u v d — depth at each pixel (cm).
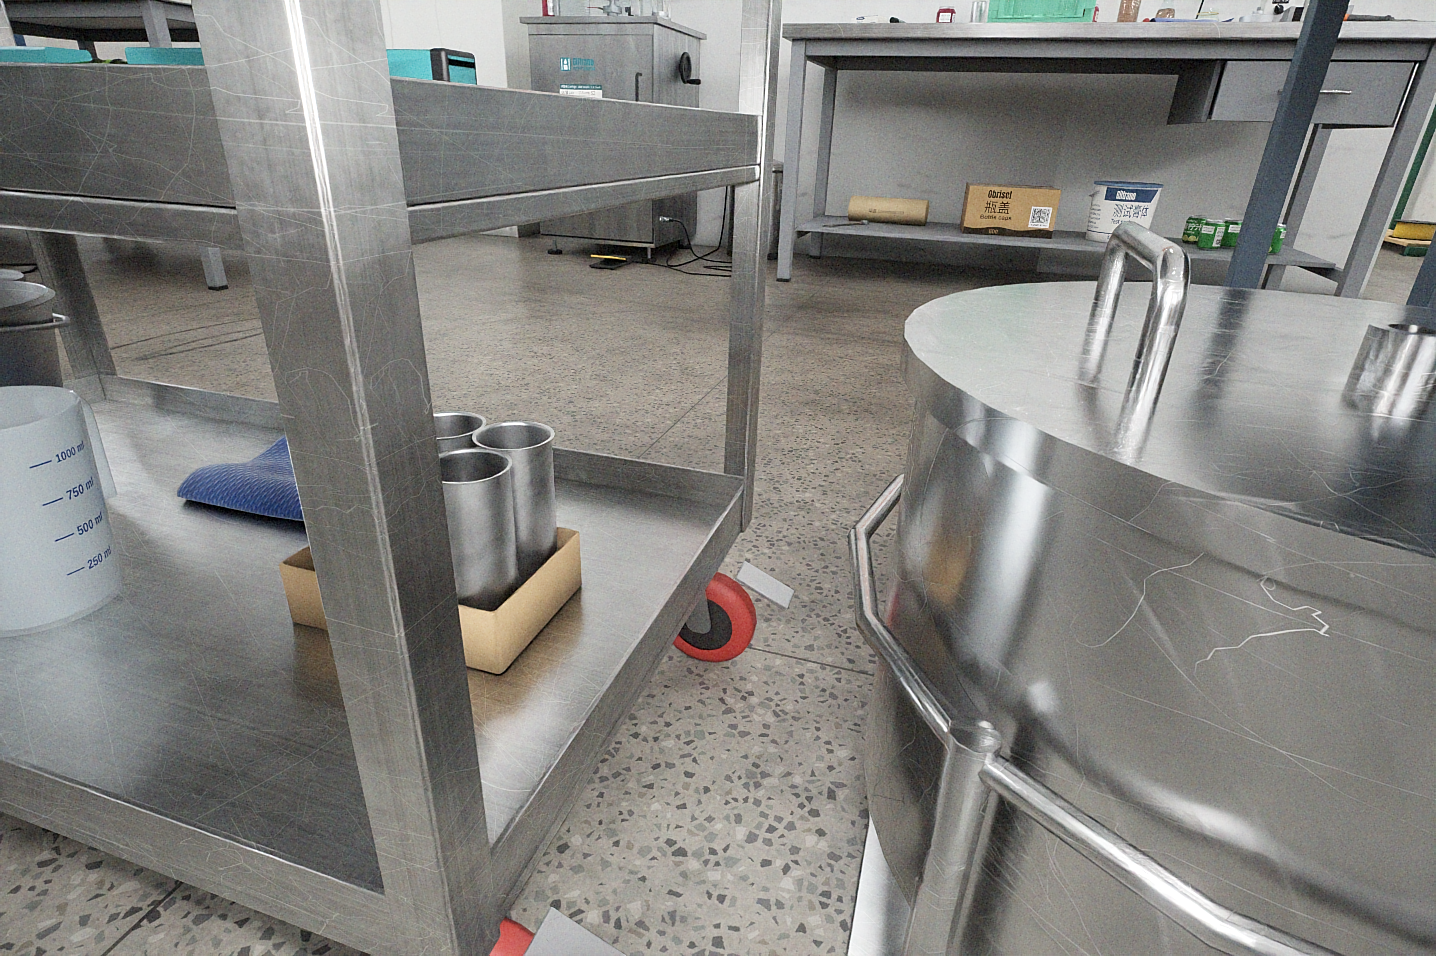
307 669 51.4
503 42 320.5
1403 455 18.7
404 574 25.1
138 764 43.5
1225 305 35.7
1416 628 15.1
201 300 216.0
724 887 54.1
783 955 49.8
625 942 50.2
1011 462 20.6
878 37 231.6
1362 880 17.2
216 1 18.4
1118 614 19.4
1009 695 23.1
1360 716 16.2
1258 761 17.8
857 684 74.5
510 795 42.3
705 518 73.1
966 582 24.4
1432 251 74.8
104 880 53.1
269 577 61.4
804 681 74.7
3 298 74.5
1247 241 125.6
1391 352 25.1
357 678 27.0
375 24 20.3
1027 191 261.0
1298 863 17.9
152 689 49.1
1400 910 17.0
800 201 328.8
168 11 202.9
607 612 58.5
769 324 211.8
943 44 230.3
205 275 227.1
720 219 342.3
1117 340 28.6
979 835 23.4
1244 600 17.0
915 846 29.3
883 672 32.8
